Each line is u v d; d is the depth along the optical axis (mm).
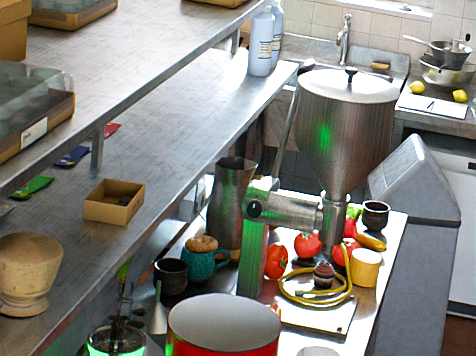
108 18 2473
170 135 2730
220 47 4843
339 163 2681
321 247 3204
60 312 1814
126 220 2173
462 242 4914
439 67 5122
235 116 2955
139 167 2491
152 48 2282
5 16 1957
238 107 3036
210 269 2944
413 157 4410
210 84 3209
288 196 2839
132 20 2488
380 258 3107
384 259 3284
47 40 2220
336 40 5409
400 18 5344
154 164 2524
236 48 3571
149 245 2933
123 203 2227
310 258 3205
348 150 2670
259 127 5480
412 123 4832
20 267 1744
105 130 2679
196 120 2873
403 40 5364
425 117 4757
